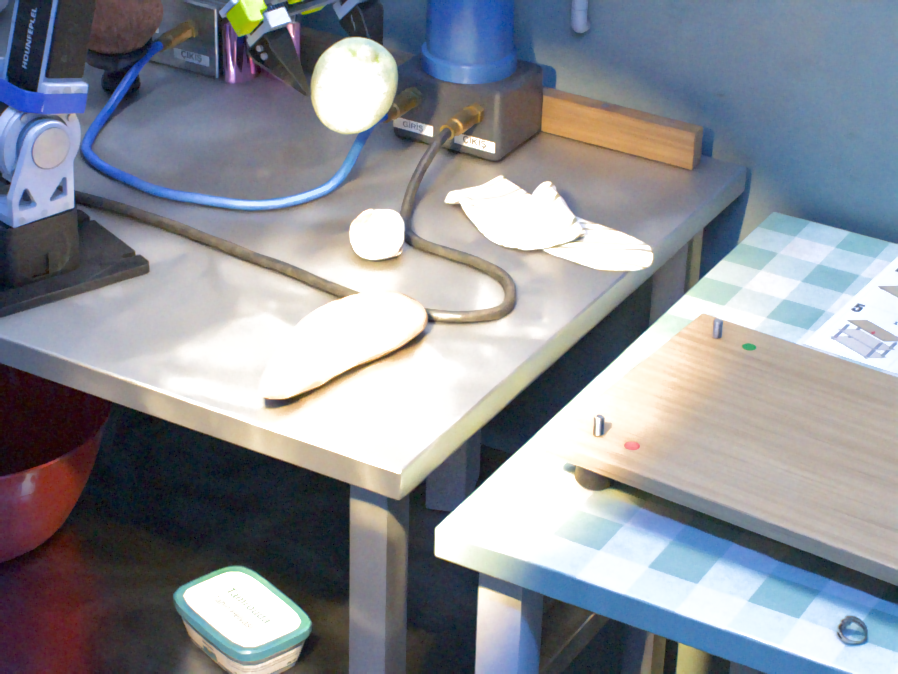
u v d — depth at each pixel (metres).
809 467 1.792
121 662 2.213
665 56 2.277
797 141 2.243
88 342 1.941
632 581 1.734
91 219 2.134
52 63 1.939
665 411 1.858
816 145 2.234
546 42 2.339
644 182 2.228
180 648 2.234
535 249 2.104
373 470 1.796
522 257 2.090
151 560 2.358
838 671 1.651
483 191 2.195
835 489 1.767
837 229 2.240
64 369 1.924
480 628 1.845
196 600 2.220
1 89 1.953
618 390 1.885
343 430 1.832
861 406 1.872
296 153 2.265
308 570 2.349
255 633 2.178
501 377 1.908
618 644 2.635
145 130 2.302
